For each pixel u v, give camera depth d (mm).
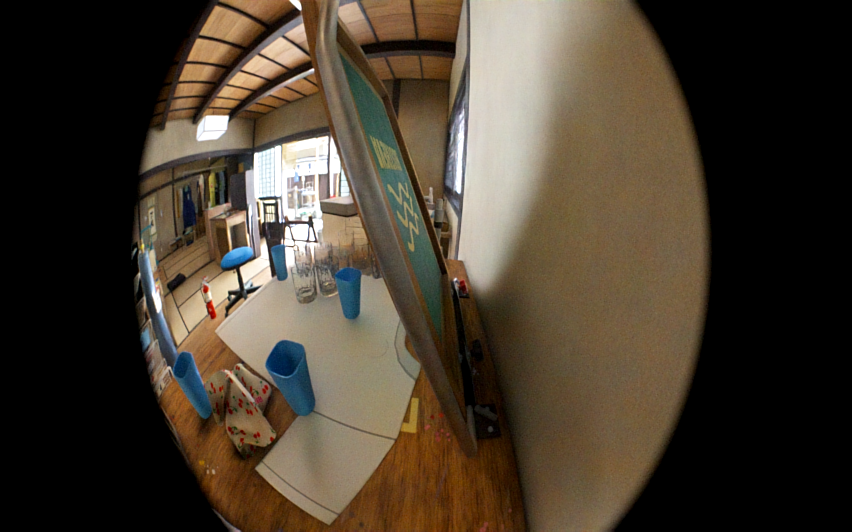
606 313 104
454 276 739
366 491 149
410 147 2821
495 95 443
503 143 406
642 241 65
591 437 77
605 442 56
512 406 256
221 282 1601
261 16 504
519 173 323
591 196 134
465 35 904
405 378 334
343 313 462
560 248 194
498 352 366
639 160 60
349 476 161
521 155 310
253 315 374
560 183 192
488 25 422
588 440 79
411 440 230
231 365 219
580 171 149
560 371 159
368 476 169
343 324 443
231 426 112
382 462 193
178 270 1204
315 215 5100
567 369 147
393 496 150
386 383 319
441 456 208
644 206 61
